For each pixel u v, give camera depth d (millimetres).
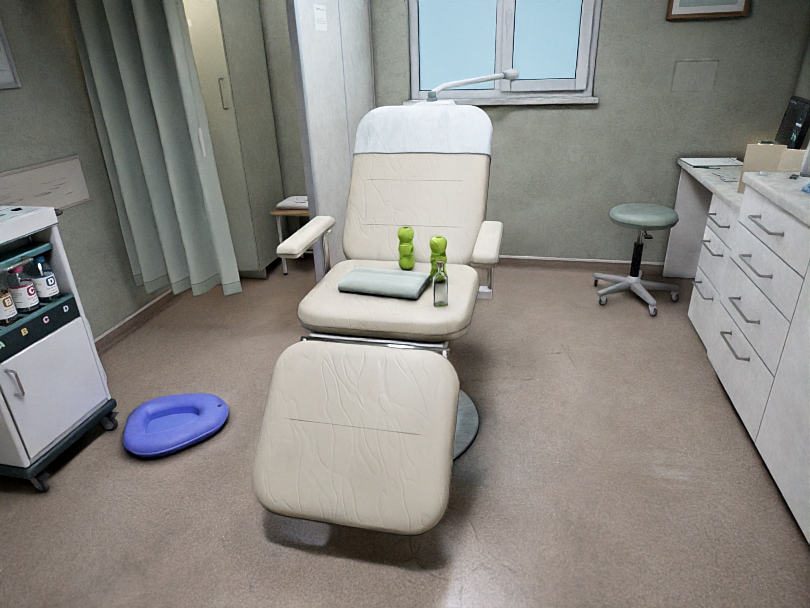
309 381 1641
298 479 1548
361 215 2244
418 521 1453
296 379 1651
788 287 1669
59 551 1660
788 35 2794
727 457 1926
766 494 1764
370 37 3243
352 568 1567
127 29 2418
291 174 3744
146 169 2628
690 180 3148
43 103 2382
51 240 1871
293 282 3556
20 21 2253
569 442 2029
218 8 2899
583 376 2428
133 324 3017
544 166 3339
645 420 2130
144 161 2612
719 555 1562
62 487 1911
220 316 3129
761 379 1813
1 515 1802
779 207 1763
